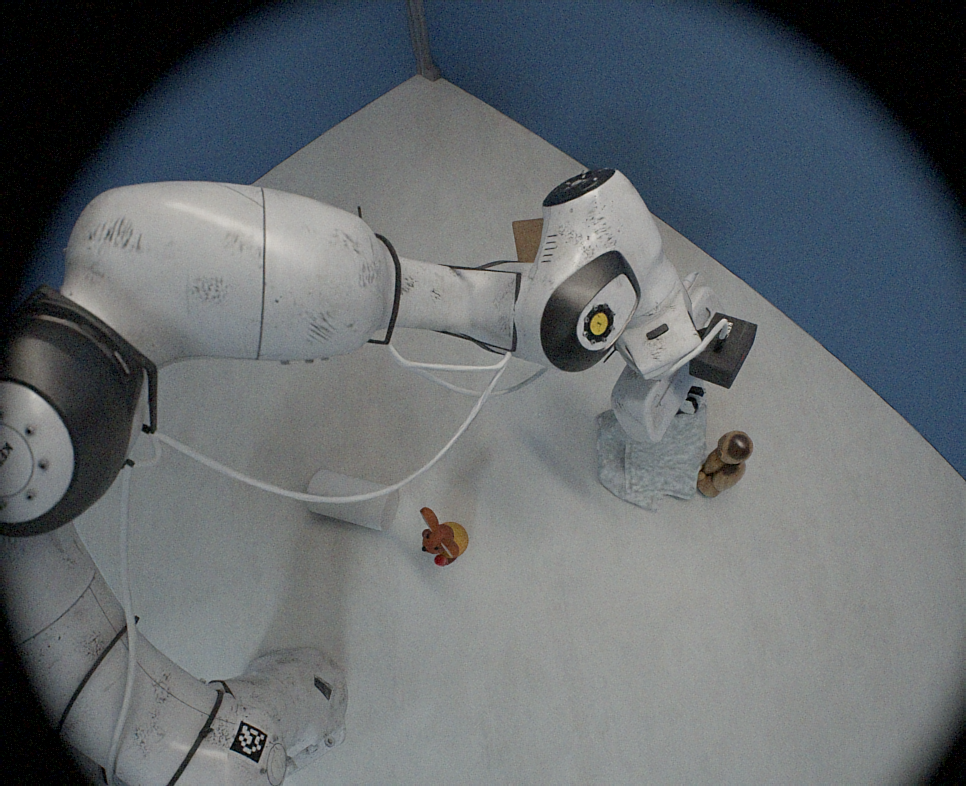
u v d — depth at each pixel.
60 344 0.178
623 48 0.664
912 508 0.733
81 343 0.188
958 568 0.703
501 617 0.701
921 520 0.727
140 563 0.728
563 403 0.792
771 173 0.654
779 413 0.782
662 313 0.440
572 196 0.367
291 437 0.783
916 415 0.751
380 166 0.946
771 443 0.768
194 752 0.305
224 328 0.249
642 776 0.637
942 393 0.678
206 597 0.713
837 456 0.760
